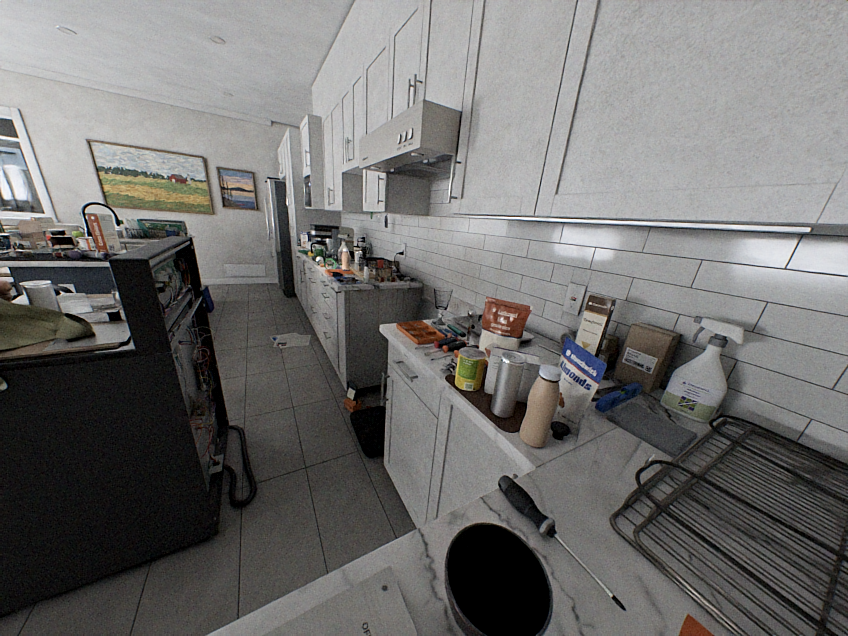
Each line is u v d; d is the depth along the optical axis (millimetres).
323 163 3160
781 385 691
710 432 661
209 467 1440
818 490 553
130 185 4227
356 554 1219
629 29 619
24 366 766
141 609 1001
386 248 2704
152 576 1091
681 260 830
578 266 1099
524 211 897
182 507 1105
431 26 1224
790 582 402
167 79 3484
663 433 685
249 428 1863
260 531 1275
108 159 4038
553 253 1186
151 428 962
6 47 3030
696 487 524
